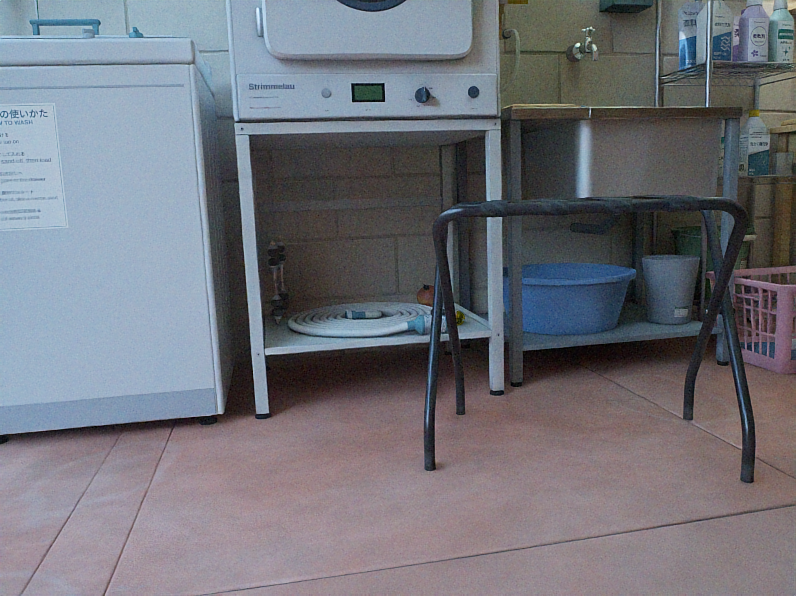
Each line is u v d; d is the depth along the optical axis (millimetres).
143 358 1515
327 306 2065
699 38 2109
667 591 868
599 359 2068
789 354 1808
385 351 2283
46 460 1403
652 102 2337
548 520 1072
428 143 2000
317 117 1535
